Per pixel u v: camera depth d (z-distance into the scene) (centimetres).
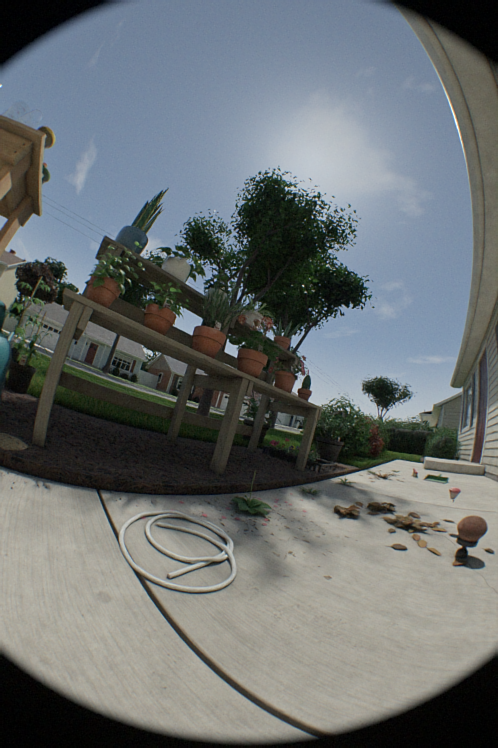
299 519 60.7
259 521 54.8
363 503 84.6
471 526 28.8
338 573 31.2
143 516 39.5
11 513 17.2
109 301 62.6
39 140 25.3
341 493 99.8
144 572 21.8
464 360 379.2
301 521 59.2
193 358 82.7
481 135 47.9
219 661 9.3
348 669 7.1
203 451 119.0
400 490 115.1
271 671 8.2
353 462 194.8
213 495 67.1
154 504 47.5
